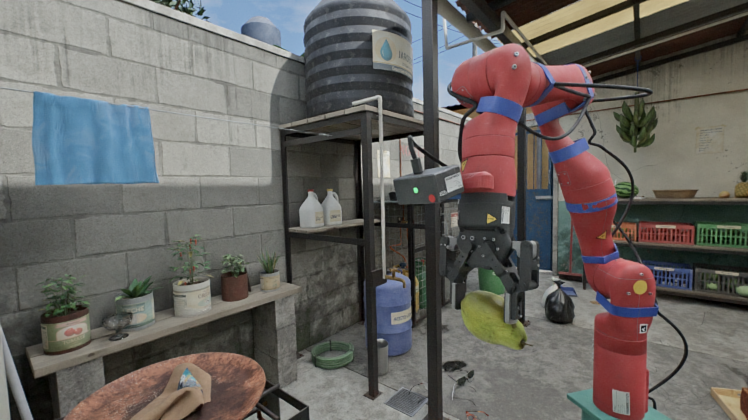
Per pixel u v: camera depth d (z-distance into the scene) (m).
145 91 1.783
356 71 2.087
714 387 1.960
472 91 0.456
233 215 2.185
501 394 2.029
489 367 2.333
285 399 0.968
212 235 2.080
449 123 4.589
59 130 1.111
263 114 2.340
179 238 1.932
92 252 1.626
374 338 2.011
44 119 1.083
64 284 1.549
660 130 3.805
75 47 1.560
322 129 2.465
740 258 3.475
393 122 2.113
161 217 1.857
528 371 2.270
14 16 1.408
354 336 2.882
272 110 2.396
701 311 3.217
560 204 4.507
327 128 2.430
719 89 3.486
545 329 2.916
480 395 2.025
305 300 2.674
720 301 3.243
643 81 3.869
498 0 2.200
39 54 1.468
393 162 3.577
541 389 2.067
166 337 1.890
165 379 0.986
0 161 1.386
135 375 0.981
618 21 2.813
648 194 3.912
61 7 1.520
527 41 2.708
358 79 2.084
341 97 2.105
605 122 4.127
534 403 1.938
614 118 4.067
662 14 2.797
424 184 0.355
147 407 0.845
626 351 0.674
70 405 1.346
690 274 3.415
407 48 2.250
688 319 3.041
